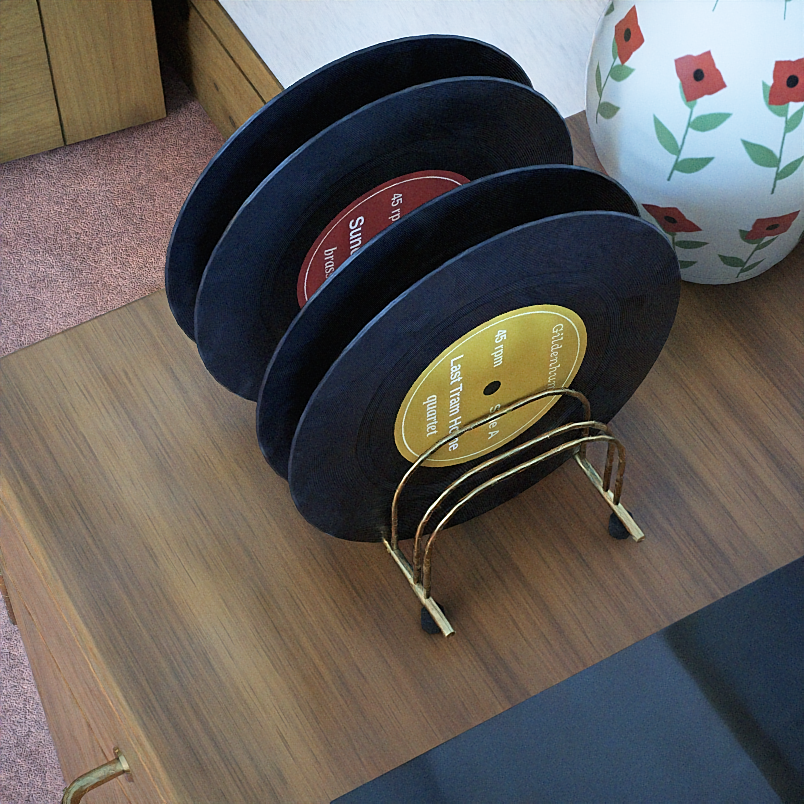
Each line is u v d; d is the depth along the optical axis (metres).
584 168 0.750
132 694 0.797
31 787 1.514
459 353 0.746
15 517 0.851
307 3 1.605
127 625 0.815
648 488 0.855
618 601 0.822
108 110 1.874
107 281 1.805
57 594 0.828
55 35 1.781
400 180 0.784
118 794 0.944
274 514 0.847
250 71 1.779
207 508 0.849
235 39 1.790
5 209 1.856
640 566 0.832
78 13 1.772
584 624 0.815
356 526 0.798
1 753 1.530
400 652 0.808
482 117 0.782
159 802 0.807
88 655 0.818
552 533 0.841
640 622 0.816
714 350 0.898
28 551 0.865
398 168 0.778
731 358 0.896
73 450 0.866
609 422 0.875
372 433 0.755
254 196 0.747
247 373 0.824
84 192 1.868
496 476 0.766
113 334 0.904
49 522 0.844
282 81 1.742
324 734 0.786
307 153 0.745
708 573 0.830
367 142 0.758
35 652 1.027
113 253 1.824
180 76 1.957
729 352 0.898
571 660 0.806
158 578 0.828
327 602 0.822
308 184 0.758
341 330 0.743
